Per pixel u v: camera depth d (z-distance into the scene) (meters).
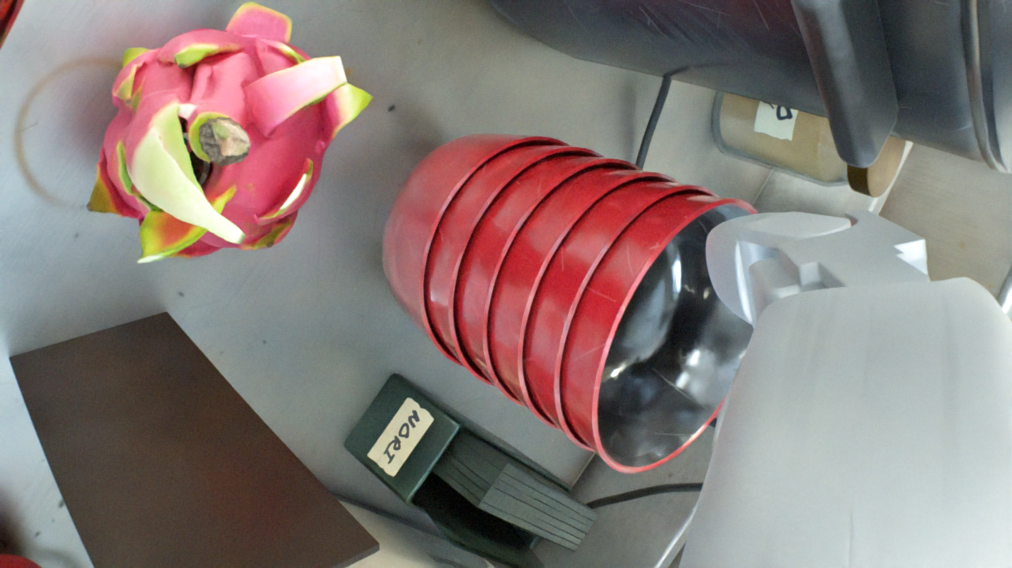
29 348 0.287
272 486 0.226
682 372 0.345
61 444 0.235
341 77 0.213
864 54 0.199
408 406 0.409
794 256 0.121
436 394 0.459
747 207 0.285
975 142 0.232
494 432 0.510
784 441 0.066
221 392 0.271
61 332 0.295
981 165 0.550
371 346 0.413
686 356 0.347
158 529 0.205
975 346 0.066
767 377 0.077
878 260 0.106
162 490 0.220
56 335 0.294
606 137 0.480
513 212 0.297
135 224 0.303
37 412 0.250
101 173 0.245
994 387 0.060
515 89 0.416
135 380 0.274
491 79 0.402
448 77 0.383
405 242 0.336
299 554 0.201
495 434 0.511
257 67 0.246
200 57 0.220
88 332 0.304
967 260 0.524
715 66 0.291
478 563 0.485
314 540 0.207
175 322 0.316
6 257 0.270
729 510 0.063
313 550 0.203
